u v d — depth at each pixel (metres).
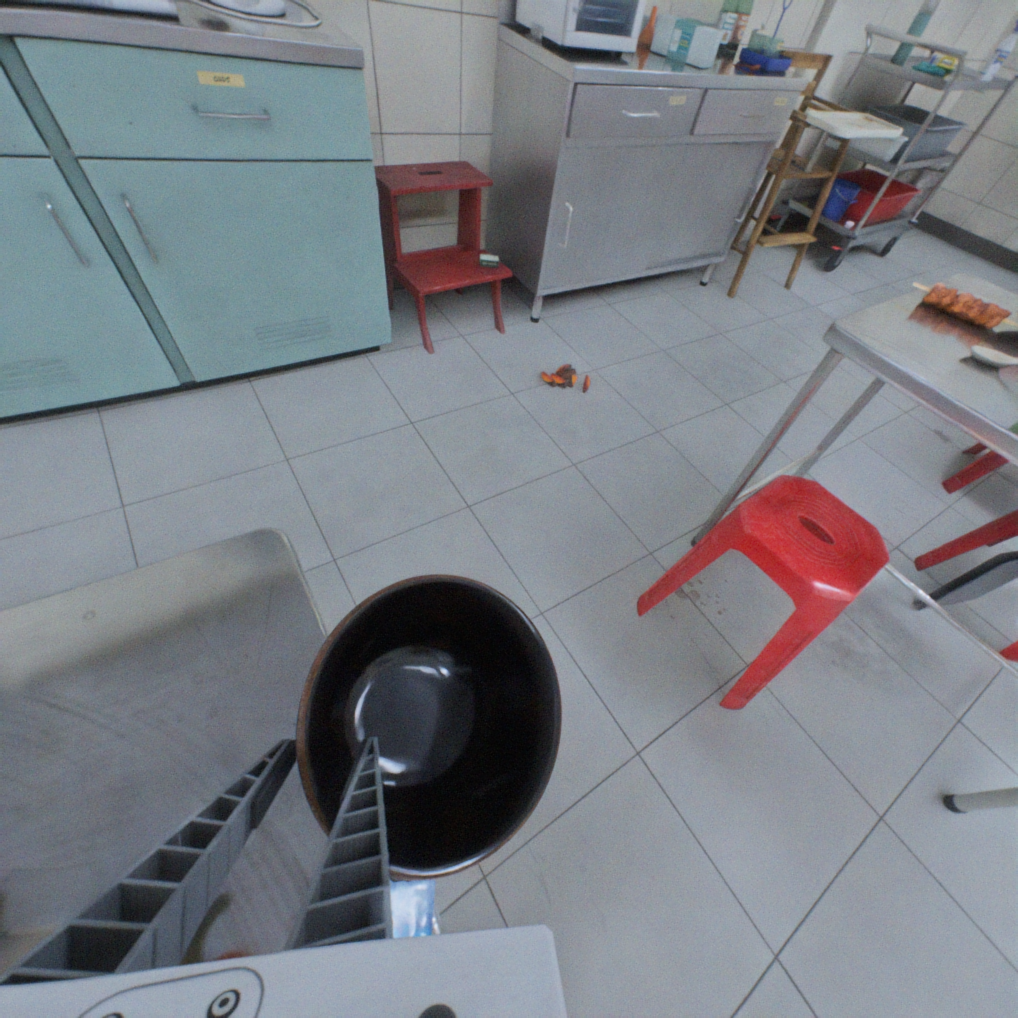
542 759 0.198
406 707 0.224
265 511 1.317
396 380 1.737
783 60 1.923
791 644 1.003
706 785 1.072
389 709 0.219
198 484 1.335
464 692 0.238
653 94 1.631
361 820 0.136
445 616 0.225
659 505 1.571
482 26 1.620
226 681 0.362
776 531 0.965
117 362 1.332
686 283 2.615
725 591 1.404
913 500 1.797
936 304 1.005
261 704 0.356
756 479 1.727
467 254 1.885
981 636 1.457
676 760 1.094
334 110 1.204
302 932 0.103
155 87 1.029
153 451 1.377
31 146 0.999
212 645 0.376
